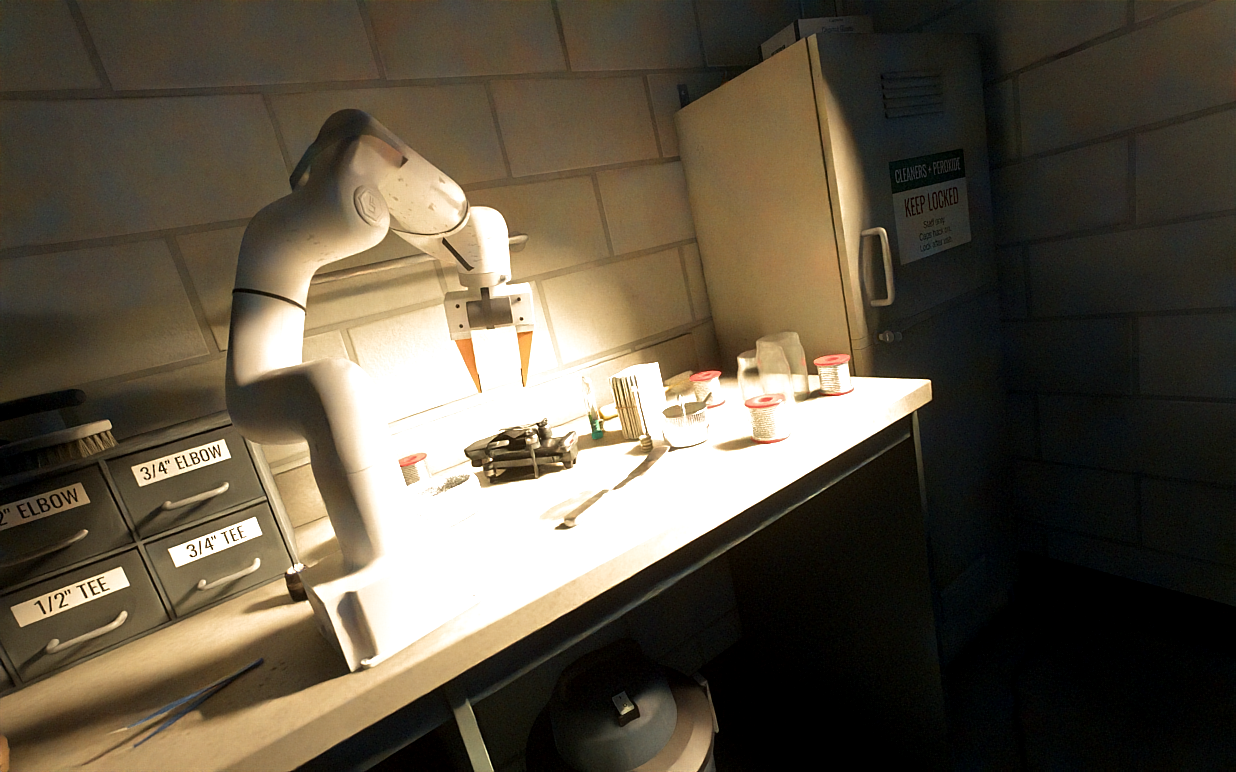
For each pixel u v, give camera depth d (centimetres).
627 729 89.6
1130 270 126.9
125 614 67.9
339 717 48.0
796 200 112.3
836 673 131.6
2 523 62.3
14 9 77.2
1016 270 145.3
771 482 73.9
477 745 58.0
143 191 85.1
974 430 137.2
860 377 103.0
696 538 67.8
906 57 112.6
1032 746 120.0
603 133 125.6
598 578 60.8
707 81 139.9
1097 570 151.3
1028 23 128.3
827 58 100.4
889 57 109.7
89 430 70.0
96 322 83.5
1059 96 127.7
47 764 49.6
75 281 82.0
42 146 79.2
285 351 60.9
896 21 150.3
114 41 82.4
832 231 107.8
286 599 70.2
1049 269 139.3
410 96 104.0
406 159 62.5
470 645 53.7
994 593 148.9
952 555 135.9
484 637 54.4
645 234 133.3
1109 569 149.1
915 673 111.9
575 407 124.2
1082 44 122.2
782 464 74.7
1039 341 145.8
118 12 82.4
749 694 152.2
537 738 102.0
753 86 112.1
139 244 85.4
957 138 124.3
